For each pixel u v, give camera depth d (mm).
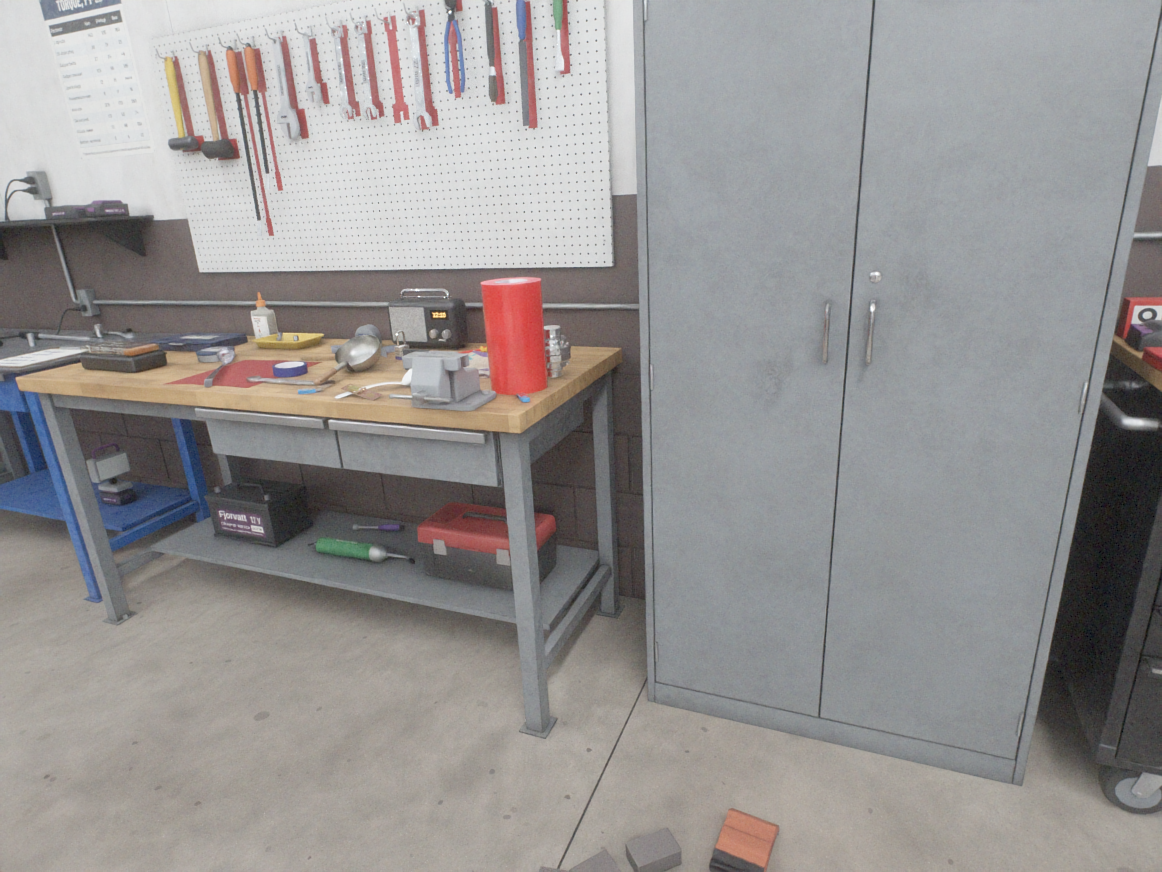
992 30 1194
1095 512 1603
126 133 2647
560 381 1774
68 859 1562
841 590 1626
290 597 2576
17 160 2922
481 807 1638
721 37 1353
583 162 2008
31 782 1785
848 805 1590
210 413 1884
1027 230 1267
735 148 1407
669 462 1687
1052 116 1201
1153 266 1605
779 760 1725
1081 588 1654
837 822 1550
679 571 1775
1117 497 1477
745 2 1319
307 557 2418
